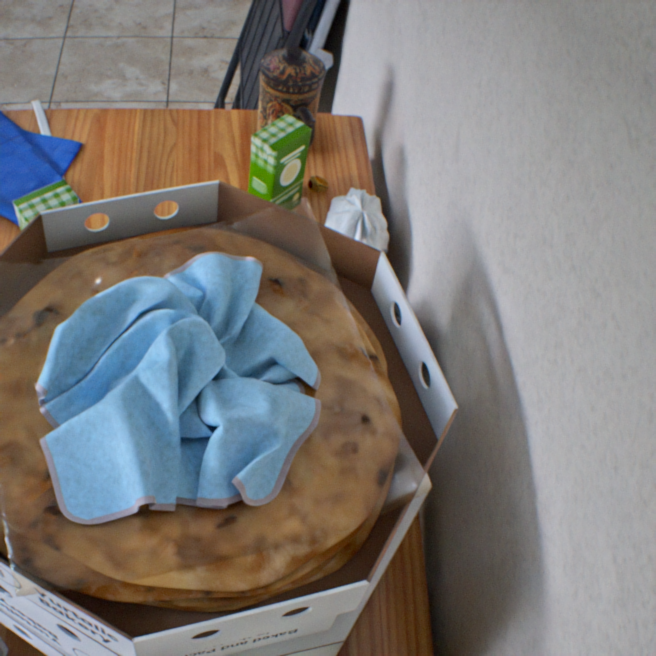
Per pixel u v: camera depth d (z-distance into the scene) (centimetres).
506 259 68.2
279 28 150.8
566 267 56.3
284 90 102.9
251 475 58.4
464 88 77.4
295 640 64.9
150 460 59.3
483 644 72.9
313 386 63.8
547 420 60.1
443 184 86.0
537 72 59.3
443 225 86.5
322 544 59.2
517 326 66.1
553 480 58.9
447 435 85.7
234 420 58.1
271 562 58.1
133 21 248.1
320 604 57.0
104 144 112.9
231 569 57.7
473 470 77.2
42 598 57.2
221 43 243.6
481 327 75.0
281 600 60.3
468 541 78.3
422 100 93.1
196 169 111.1
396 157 106.9
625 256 47.6
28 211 89.3
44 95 228.6
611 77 47.6
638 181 45.4
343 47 145.1
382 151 115.2
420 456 66.4
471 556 77.2
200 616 59.5
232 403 59.6
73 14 249.5
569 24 52.9
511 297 67.3
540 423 61.5
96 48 240.4
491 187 71.2
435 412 66.6
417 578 84.8
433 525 90.4
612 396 49.8
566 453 56.7
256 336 65.1
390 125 109.8
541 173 59.9
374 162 120.8
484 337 74.2
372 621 82.5
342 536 59.7
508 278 67.9
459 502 81.3
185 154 112.5
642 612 45.3
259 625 57.4
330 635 65.2
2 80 231.8
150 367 60.5
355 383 65.6
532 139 61.3
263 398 59.5
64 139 112.6
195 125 115.5
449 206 84.1
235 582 57.4
